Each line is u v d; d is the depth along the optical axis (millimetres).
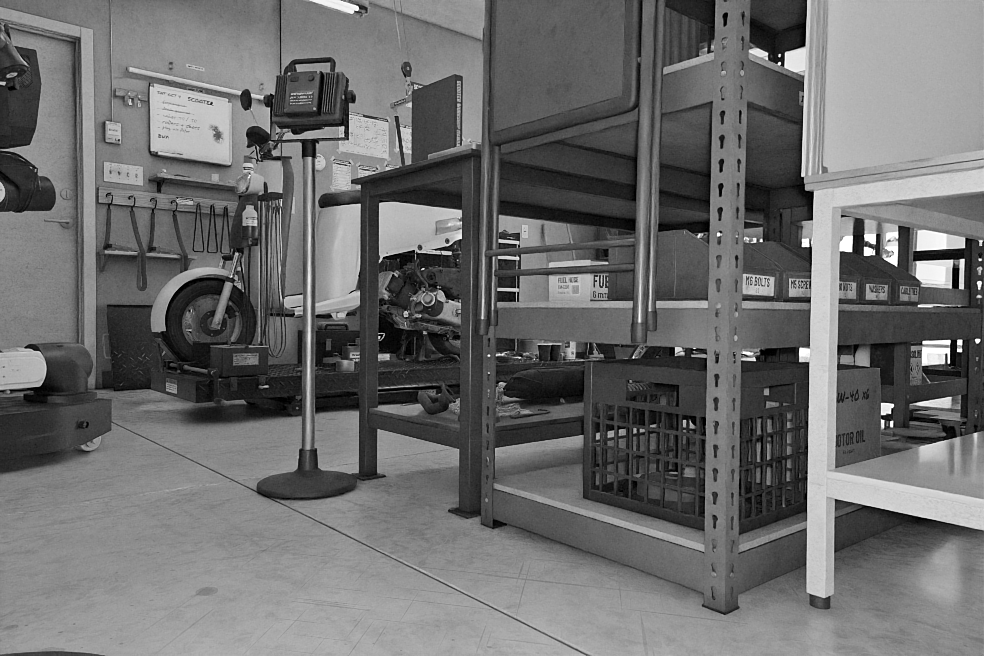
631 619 1134
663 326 1245
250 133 3509
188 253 4582
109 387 4310
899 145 1413
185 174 4560
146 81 4406
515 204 2398
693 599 1218
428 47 5725
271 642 1046
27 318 4090
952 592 1278
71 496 1846
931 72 1495
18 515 1680
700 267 1248
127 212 4353
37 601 1194
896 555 1465
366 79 5373
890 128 1386
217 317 3338
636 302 1193
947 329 1762
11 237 4035
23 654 663
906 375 2152
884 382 2286
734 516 1171
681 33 2180
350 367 3389
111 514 1686
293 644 1040
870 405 1673
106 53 4267
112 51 4287
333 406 3578
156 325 3229
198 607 1167
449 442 1752
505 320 1558
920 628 1128
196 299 3358
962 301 2445
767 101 1207
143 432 2789
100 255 4264
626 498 1390
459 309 4102
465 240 1692
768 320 1229
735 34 1138
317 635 1068
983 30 1665
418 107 2107
